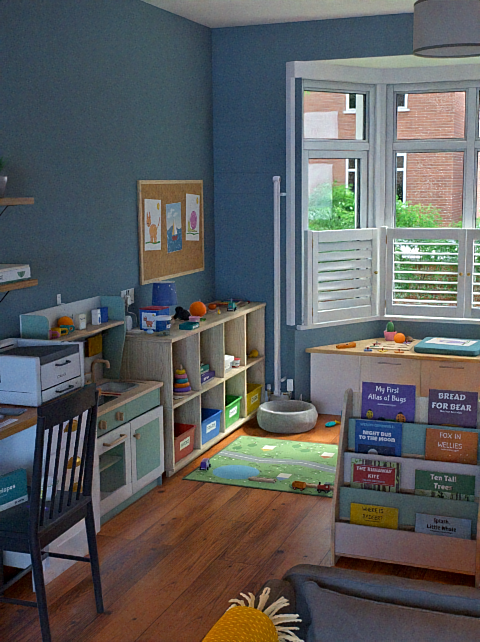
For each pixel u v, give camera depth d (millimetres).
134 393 4381
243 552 3841
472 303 6101
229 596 3435
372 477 3712
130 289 5020
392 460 3686
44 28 4138
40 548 2928
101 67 4631
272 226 5973
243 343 5717
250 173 5975
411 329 6338
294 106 5796
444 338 6092
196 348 5036
